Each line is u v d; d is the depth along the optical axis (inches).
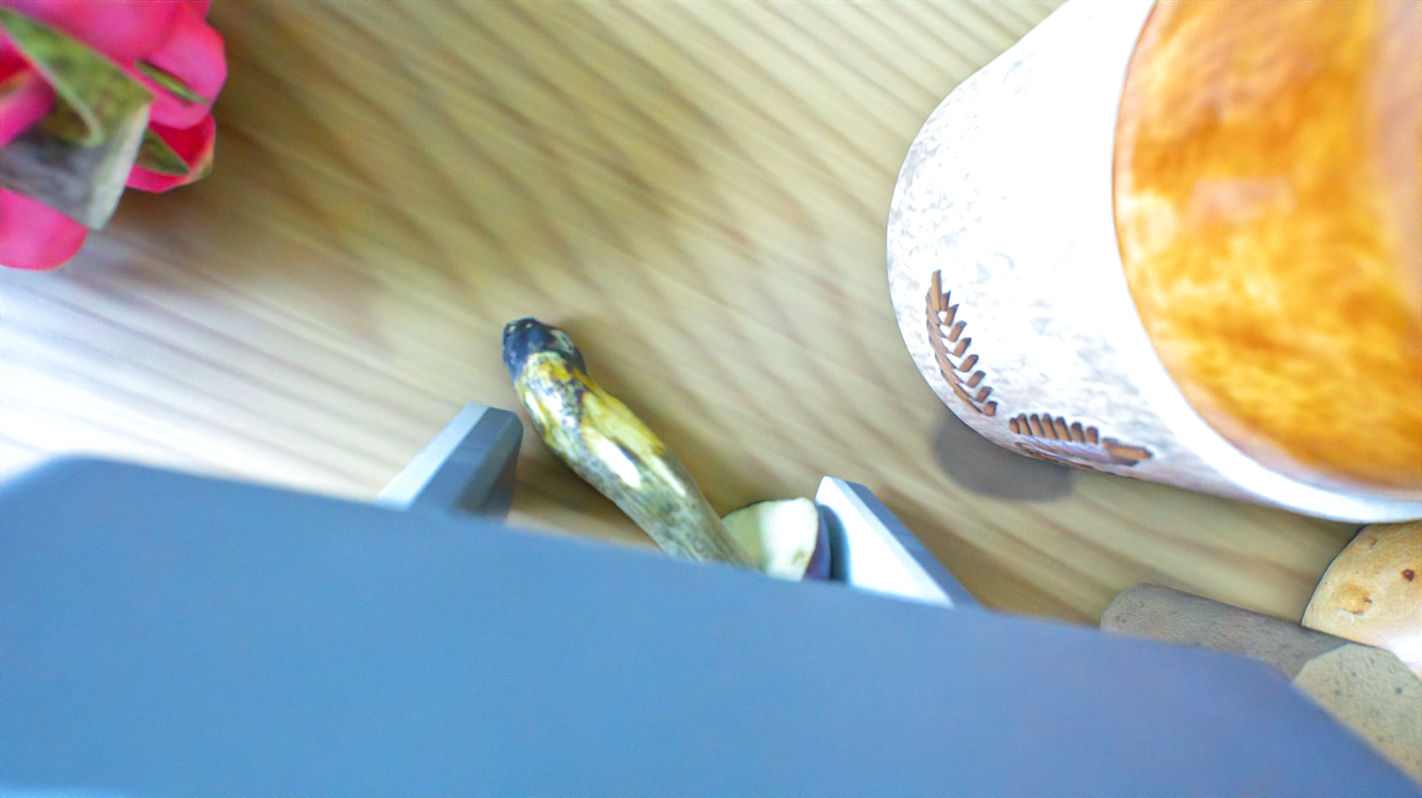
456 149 4.39
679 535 3.85
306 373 4.29
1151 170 2.75
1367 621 5.08
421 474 2.90
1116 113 2.93
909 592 3.14
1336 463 2.80
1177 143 2.64
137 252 4.10
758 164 4.74
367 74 4.28
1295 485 3.15
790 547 3.98
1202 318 2.72
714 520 3.94
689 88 4.64
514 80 4.44
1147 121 2.77
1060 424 3.83
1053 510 5.25
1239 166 2.43
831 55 4.81
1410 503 3.26
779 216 4.78
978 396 4.45
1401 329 2.13
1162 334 2.92
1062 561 5.28
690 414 4.73
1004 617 2.00
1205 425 3.05
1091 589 5.33
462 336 4.44
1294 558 5.65
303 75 4.22
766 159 4.75
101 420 4.10
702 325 4.72
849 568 3.84
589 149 4.54
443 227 4.40
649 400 4.67
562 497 4.59
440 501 2.69
